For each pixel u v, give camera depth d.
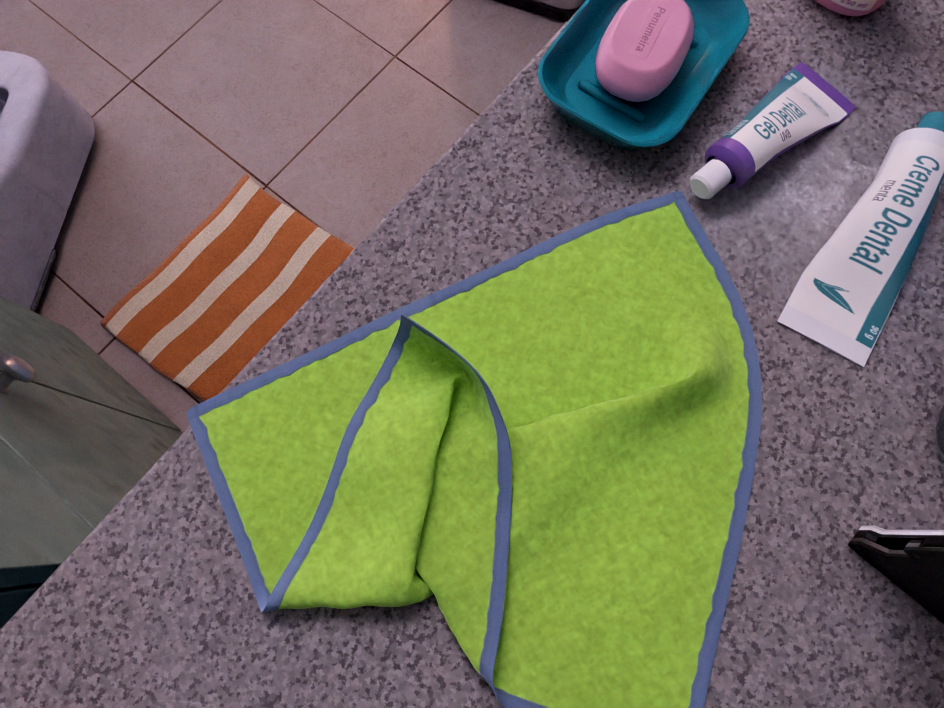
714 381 0.329
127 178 1.326
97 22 1.432
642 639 0.307
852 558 0.317
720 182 0.352
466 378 0.339
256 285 1.252
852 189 0.371
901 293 0.354
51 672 0.307
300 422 0.337
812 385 0.340
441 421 0.323
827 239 0.363
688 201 0.370
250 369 0.346
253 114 1.364
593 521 0.322
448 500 0.319
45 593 0.317
